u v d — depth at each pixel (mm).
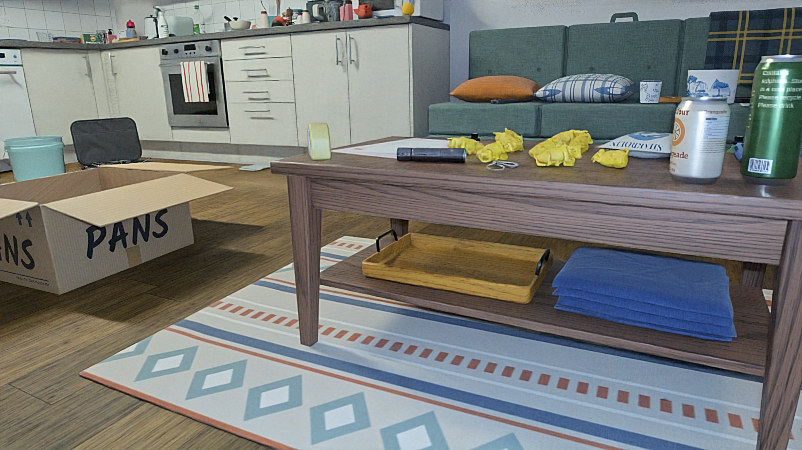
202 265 1594
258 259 1639
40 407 889
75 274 1421
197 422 845
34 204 1304
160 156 4055
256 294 1348
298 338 1116
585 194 706
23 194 1688
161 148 4027
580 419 827
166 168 1856
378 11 3000
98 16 4474
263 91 3287
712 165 668
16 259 1429
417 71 2891
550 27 2796
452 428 814
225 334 1139
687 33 2508
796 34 2296
